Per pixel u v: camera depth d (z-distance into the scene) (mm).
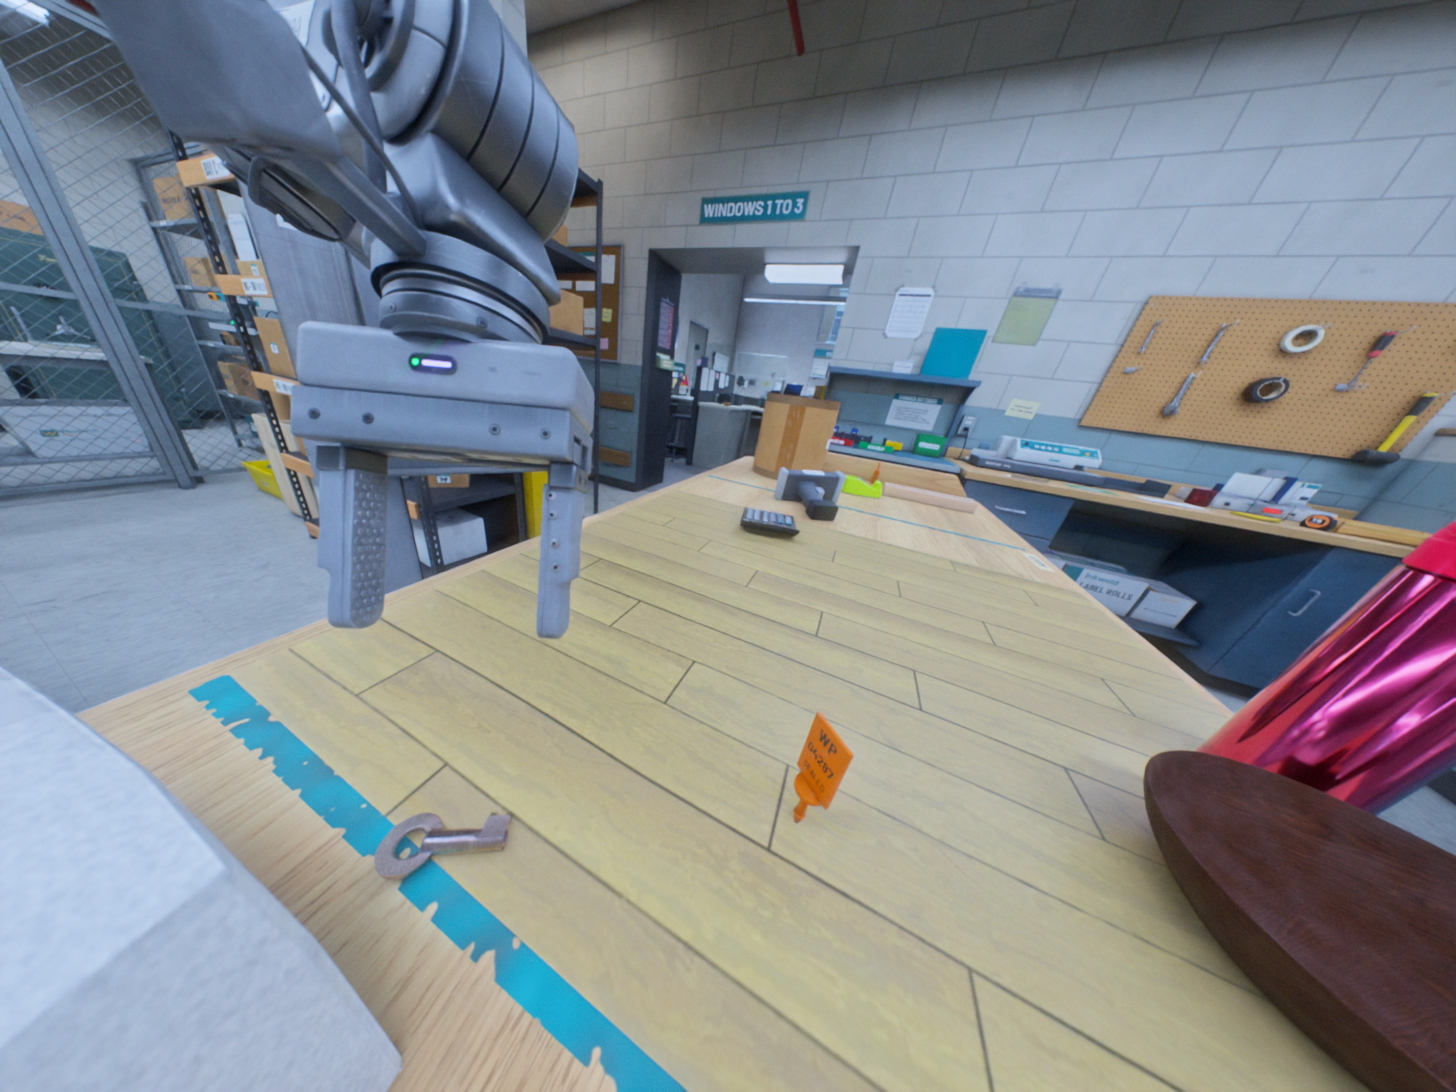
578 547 179
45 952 52
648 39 2424
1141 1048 146
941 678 341
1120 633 467
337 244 513
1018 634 432
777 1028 139
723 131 2415
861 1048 137
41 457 2102
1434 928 182
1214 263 1764
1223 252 1742
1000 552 714
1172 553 2154
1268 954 146
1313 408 1768
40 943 53
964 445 2297
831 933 166
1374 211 1548
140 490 2352
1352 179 1546
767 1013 142
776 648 351
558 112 161
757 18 2165
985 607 486
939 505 1021
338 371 141
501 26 136
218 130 78
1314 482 1854
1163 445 2035
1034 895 190
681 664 314
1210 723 330
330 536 157
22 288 1834
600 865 179
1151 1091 137
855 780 236
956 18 1851
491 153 146
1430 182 1478
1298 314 1699
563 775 216
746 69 2262
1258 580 1697
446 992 138
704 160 2515
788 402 993
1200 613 1901
